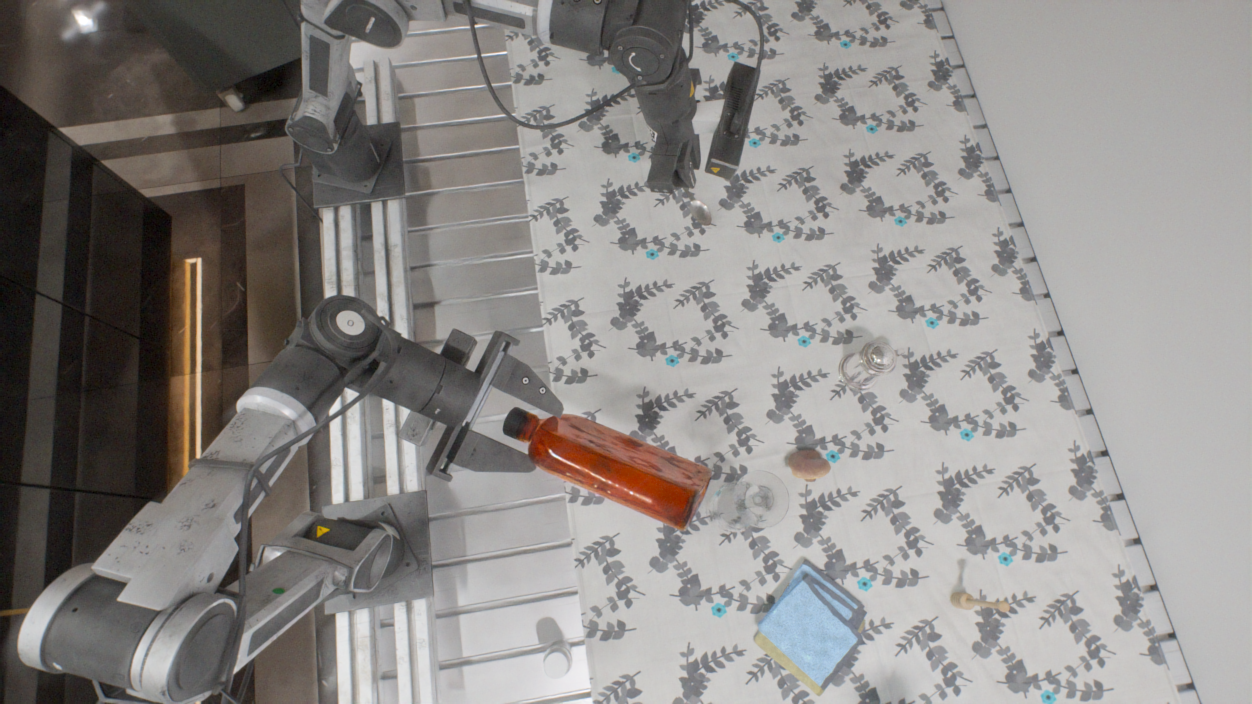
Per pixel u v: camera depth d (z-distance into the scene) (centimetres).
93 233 148.6
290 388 49.8
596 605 84.1
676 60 60.6
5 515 114.8
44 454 125.2
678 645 83.1
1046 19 92.3
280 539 64.2
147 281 165.3
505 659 82.0
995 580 86.8
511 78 107.1
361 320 56.2
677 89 63.3
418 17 60.7
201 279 186.7
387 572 77.6
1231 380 73.5
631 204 101.1
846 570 86.5
